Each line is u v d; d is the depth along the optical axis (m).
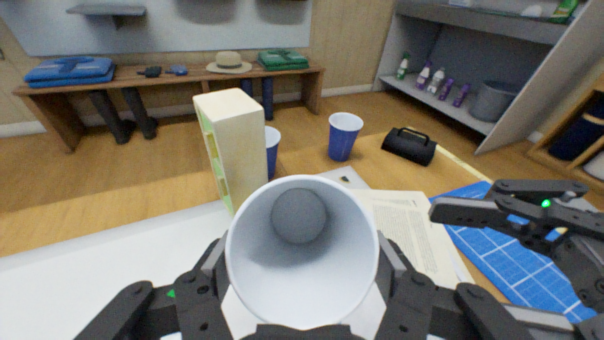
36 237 0.343
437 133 1.918
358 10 1.935
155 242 0.348
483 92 1.690
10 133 1.488
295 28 1.808
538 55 1.760
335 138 0.494
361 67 2.325
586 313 0.308
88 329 0.068
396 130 0.602
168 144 1.548
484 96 1.686
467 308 0.077
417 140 0.569
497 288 0.329
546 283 0.337
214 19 1.552
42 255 0.322
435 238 0.386
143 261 0.324
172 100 1.777
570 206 0.150
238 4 1.554
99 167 1.330
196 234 0.363
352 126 0.527
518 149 1.804
